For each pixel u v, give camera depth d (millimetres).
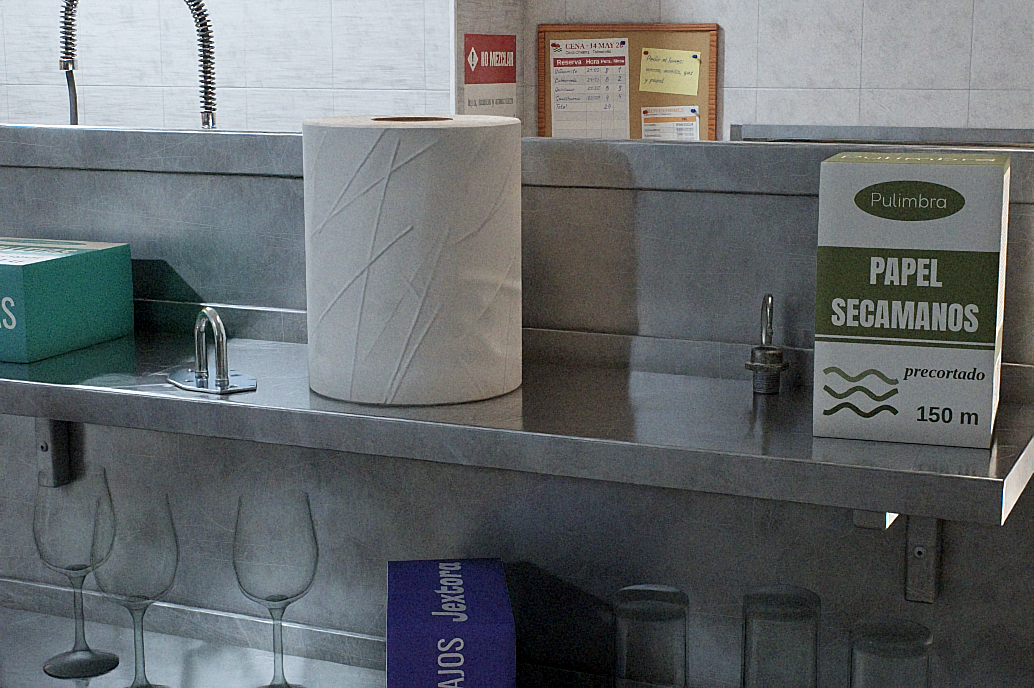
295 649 1588
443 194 1244
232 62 4190
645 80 4163
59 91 4423
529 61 4294
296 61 4115
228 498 1601
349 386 1279
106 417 1340
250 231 1541
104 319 1537
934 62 3882
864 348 1148
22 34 4442
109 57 4340
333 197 1261
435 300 1256
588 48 4211
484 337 1280
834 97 3989
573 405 1270
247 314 1548
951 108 3883
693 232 1366
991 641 1321
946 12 3853
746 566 1395
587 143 1385
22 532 1714
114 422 1337
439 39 3947
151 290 1598
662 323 1390
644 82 4165
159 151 1561
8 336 1440
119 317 1559
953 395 1135
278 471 1572
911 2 3881
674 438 1166
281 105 4153
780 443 1151
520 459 1193
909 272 1130
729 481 1131
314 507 1562
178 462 1618
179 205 1569
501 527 1484
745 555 1394
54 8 4386
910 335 1137
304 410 1262
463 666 1298
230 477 1596
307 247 1306
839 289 1146
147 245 1591
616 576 1446
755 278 1351
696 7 4091
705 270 1367
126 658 1585
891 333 1140
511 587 1490
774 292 1346
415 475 1512
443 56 3950
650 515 1423
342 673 1545
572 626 1471
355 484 1540
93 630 1660
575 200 1404
